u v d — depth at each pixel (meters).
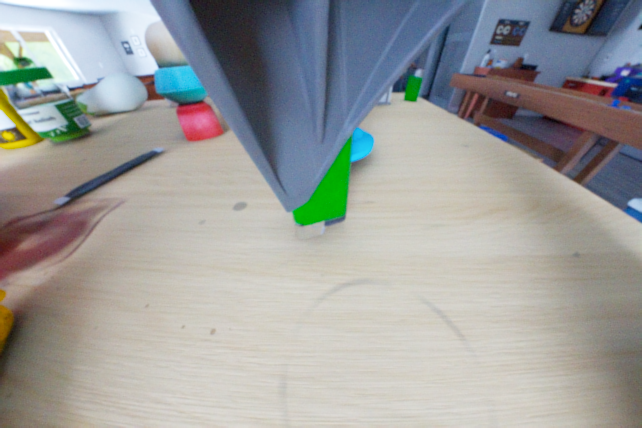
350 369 0.064
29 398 0.054
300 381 0.062
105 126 0.325
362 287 0.087
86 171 0.185
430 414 0.055
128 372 0.062
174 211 0.131
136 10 3.768
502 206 0.130
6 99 0.234
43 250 0.104
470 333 0.071
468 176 0.162
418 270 0.093
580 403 0.053
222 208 0.133
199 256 0.102
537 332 0.070
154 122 0.325
